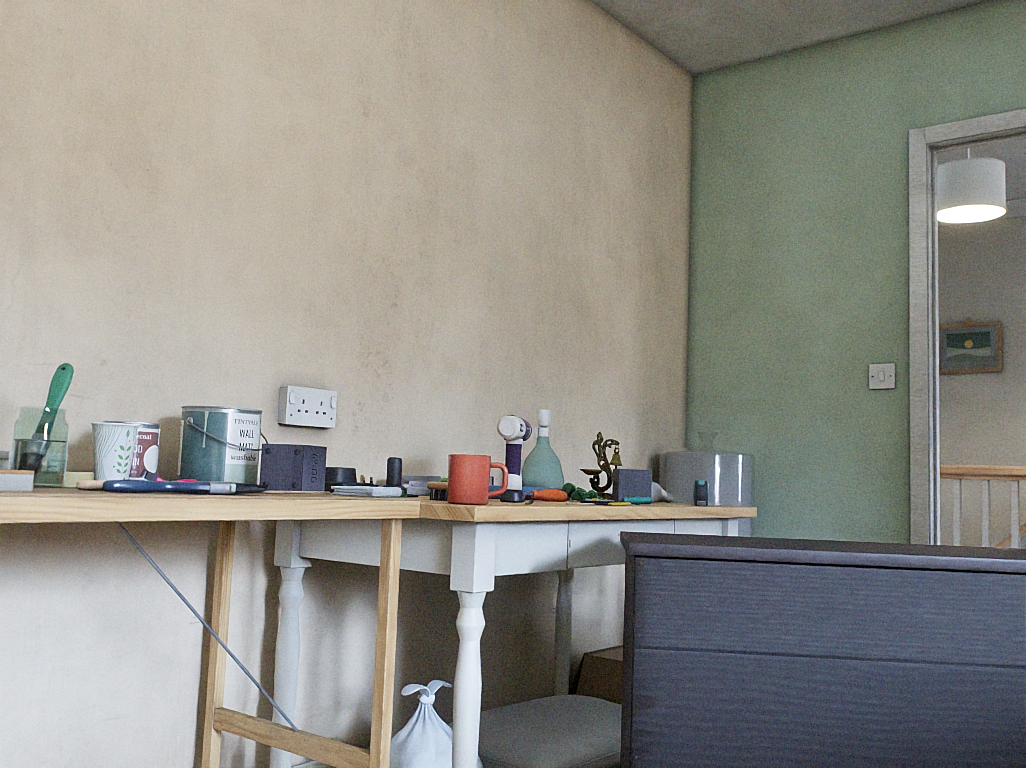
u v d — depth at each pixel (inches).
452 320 106.91
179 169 80.67
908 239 130.50
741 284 145.02
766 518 138.71
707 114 151.71
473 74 111.23
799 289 139.29
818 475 134.69
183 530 79.80
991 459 211.17
